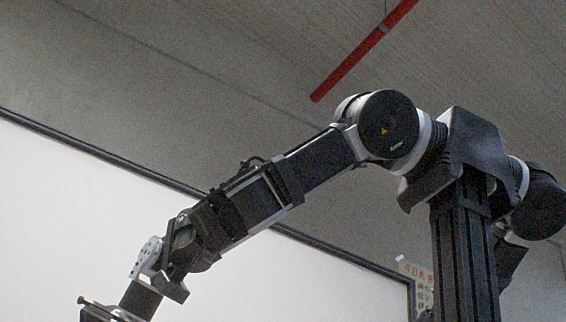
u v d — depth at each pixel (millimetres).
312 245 2250
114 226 1925
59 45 2706
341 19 3140
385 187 3275
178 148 2764
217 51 3133
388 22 2916
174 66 2959
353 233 3030
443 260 1052
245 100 3078
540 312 3419
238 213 1033
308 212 2955
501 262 1226
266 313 2043
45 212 1841
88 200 1922
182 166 2733
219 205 1045
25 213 1812
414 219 3272
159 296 1148
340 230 3000
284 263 2163
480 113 3506
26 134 1921
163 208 2033
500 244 1220
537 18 3043
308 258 2221
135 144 2669
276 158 1029
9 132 1898
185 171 2729
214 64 3085
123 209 1964
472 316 969
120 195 1981
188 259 1094
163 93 2858
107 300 1813
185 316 1905
